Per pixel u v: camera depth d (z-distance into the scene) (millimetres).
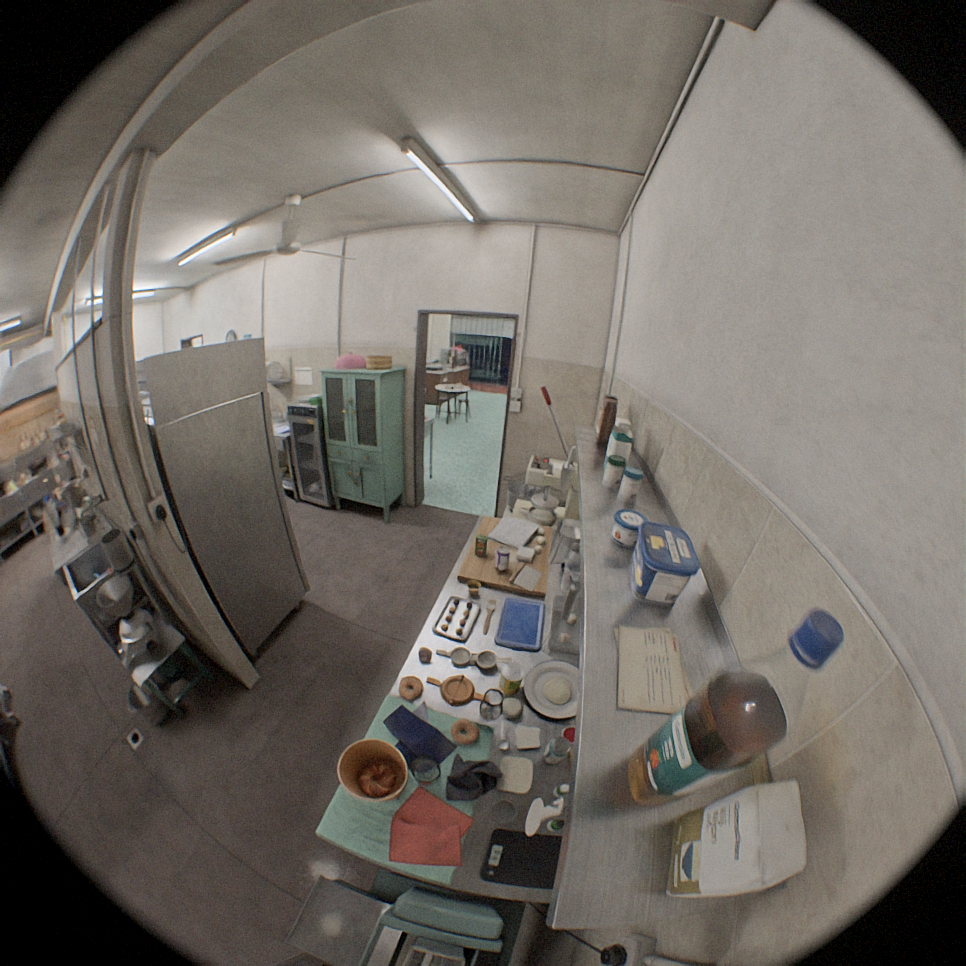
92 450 882
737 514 458
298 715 1298
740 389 493
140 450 717
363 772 587
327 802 887
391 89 571
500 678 946
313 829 724
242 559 1420
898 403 138
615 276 2247
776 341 367
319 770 1039
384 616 2144
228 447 1259
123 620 804
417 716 816
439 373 7854
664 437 918
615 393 1901
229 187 975
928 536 94
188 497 1044
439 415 7075
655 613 481
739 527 444
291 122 621
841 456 231
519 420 2949
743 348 478
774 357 377
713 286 592
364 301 2771
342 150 978
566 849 165
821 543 249
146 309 2981
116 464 756
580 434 1436
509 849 442
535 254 2313
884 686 92
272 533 1661
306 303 2883
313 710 1359
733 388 521
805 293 273
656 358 1092
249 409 1354
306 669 1599
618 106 607
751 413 452
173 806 432
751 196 342
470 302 2602
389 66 433
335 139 860
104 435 724
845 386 221
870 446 183
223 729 1021
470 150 1111
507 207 1905
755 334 431
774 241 318
